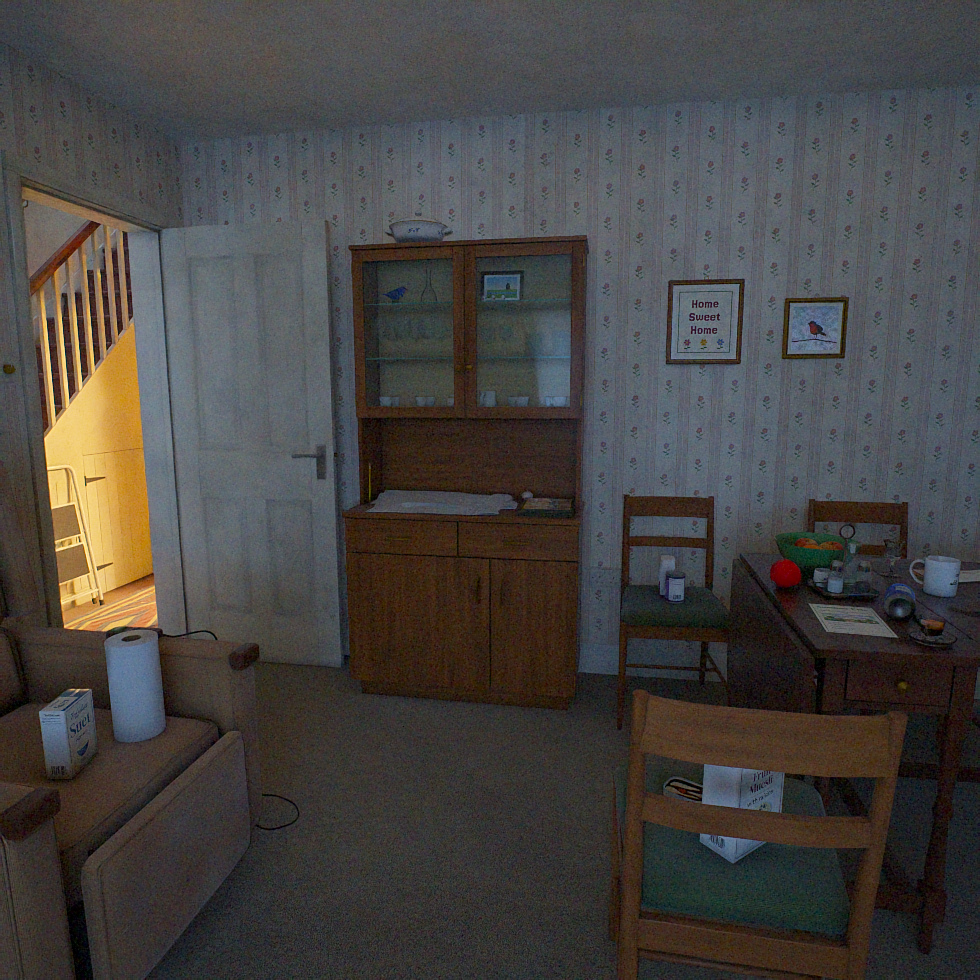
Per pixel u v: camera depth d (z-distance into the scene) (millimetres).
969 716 1393
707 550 2794
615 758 2331
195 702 1675
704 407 2783
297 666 3114
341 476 3123
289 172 2948
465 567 2615
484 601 2622
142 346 3063
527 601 2590
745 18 2010
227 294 2912
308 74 2378
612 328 2801
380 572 2684
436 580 2645
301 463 2964
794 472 2757
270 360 2920
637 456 2863
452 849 1867
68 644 1743
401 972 1465
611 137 2688
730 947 1056
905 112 2486
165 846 1331
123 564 4363
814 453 2731
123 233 5390
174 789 1387
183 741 1539
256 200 2995
